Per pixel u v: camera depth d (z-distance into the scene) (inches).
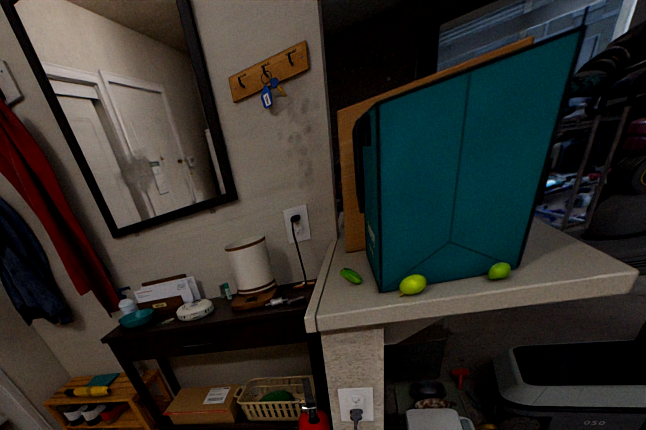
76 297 62.55
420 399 63.74
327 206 41.12
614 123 160.01
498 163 18.68
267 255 42.80
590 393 43.91
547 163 18.20
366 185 27.51
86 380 75.32
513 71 16.30
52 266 59.21
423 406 61.79
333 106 193.54
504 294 20.50
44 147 45.79
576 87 22.60
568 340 66.20
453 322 83.66
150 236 50.23
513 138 17.88
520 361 51.53
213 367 64.87
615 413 43.37
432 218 21.12
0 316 65.12
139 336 49.58
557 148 173.94
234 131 38.63
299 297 40.64
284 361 59.07
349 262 33.65
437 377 67.81
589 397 43.99
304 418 36.46
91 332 67.77
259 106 36.50
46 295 58.14
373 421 32.34
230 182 41.62
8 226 52.41
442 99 17.47
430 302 22.03
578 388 44.34
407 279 22.68
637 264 33.67
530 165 18.45
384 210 21.40
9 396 66.38
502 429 51.48
